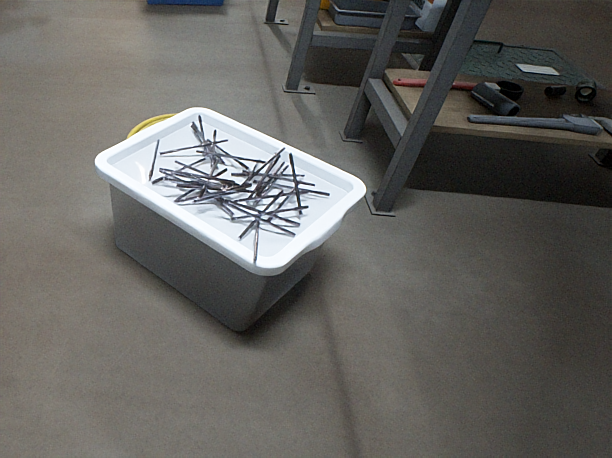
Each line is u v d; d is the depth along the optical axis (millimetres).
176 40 2032
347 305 1023
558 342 948
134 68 1838
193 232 859
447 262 1110
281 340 962
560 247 1144
